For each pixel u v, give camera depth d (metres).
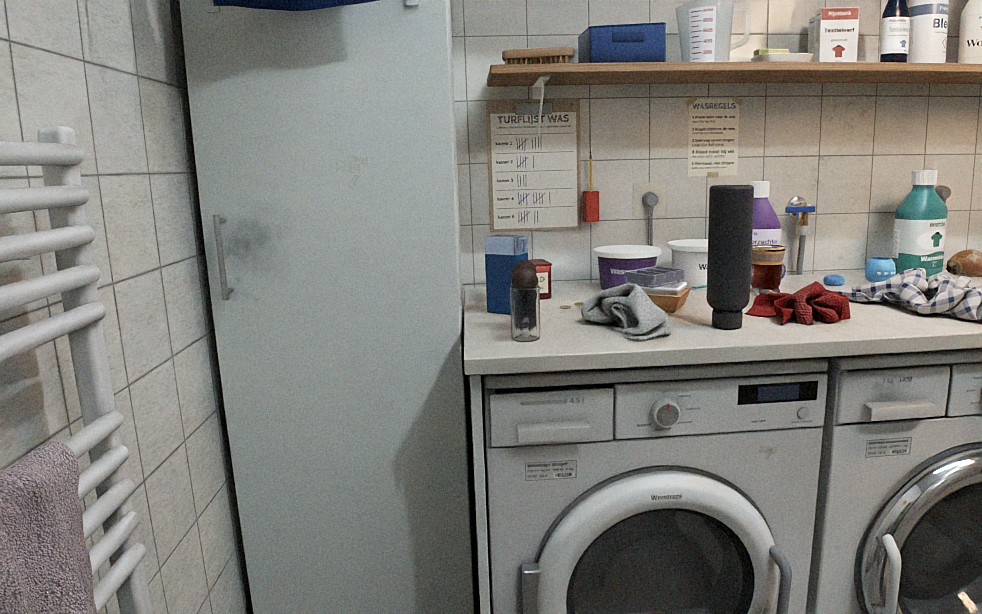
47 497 0.552
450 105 1.157
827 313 1.161
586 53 1.430
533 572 1.132
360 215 1.184
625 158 1.634
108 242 0.892
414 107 1.153
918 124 1.664
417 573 1.333
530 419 1.102
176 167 1.118
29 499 0.542
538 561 1.170
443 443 1.280
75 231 0.655
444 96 1.152
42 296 0.598
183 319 1.125
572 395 1.099
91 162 0.855
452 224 1.198
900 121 1.659
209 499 1.197
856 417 1.142
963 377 1.141
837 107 1.642
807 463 1.158
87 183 0.844
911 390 1.139
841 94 1.636
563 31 1.565
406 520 1.308
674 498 1.101
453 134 1.234
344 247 1.193
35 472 0.568
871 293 1.342
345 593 1.333
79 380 0.703
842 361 1.122
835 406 1.144
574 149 1.617
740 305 1.125
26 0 0.722
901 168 1.684
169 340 1.068
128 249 0.946
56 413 0.759
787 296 1.207
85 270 0.671
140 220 0.985
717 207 1.104
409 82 1.144
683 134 1.631
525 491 1.132
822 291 1.184
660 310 1.122
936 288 1.213
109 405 0.723
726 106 1.623
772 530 1.180
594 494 1.126
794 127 1.645
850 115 1.648
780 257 1.389
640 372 1.101
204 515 1.170
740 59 1.604
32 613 0.531
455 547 1.327
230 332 1.211
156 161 1.044
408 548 1.321
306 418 1.253
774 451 1.148
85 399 0.708
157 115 1.051
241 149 1.148
